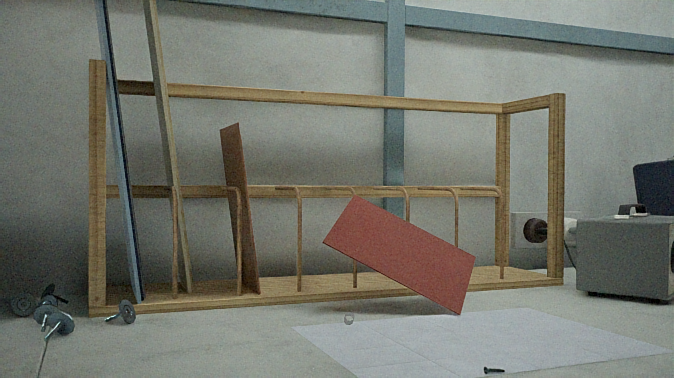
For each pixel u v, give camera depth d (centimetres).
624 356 77.1
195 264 128.1
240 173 109.7
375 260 103.4
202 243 128.5
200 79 127.8
